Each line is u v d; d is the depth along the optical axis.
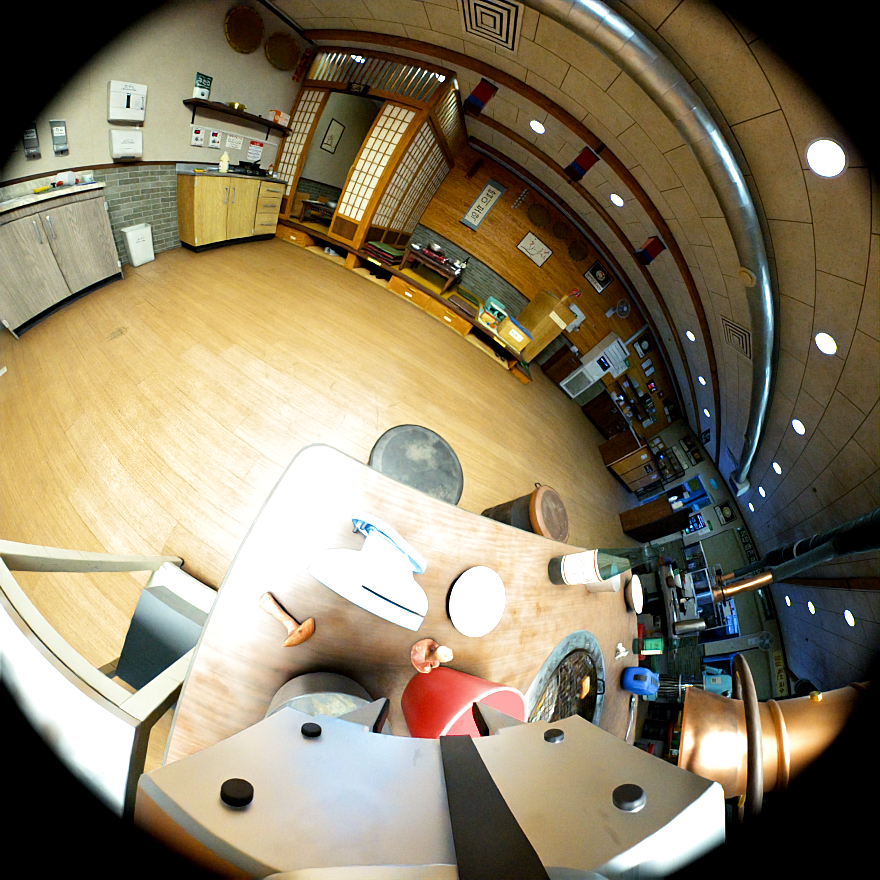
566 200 1.679
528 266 2.967
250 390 0.791
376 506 0.223
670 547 2.870
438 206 2.471
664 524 2.051
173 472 0.410
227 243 1.113
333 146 1.271
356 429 1.045
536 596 0.253
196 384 0.607
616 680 0.175
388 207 1.724
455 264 2.545
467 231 2.744
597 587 0.296
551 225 2.301
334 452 0.230
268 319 1.058
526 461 1.768
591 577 0.225
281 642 0.090
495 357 2.725
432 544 0.231
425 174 1.636
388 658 0.125
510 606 0.223
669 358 2.802
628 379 3.729
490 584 0.221
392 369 1.467
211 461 0.541
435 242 2.989
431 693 0.089
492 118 0.791
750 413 0.747
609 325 3.232
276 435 0.779
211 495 0.487
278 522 0.154
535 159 1.202
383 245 2.011
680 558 2.472
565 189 1.446
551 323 2.606
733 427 1.365
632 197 0.778
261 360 0.901
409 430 0.666
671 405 3.860
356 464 0.238
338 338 1.338
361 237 1.771
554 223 2.232
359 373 1.271
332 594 0.144
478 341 2.725
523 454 1.802
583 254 2.472
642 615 1.510
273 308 1.129
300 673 0.079
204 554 0.369
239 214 0.964
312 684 0.064
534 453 1.931
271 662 0.073
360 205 1.489
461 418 1.584
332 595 0.143
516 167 1.542
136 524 0.221
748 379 0.756
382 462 0.550
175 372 0.540
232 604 0.086
